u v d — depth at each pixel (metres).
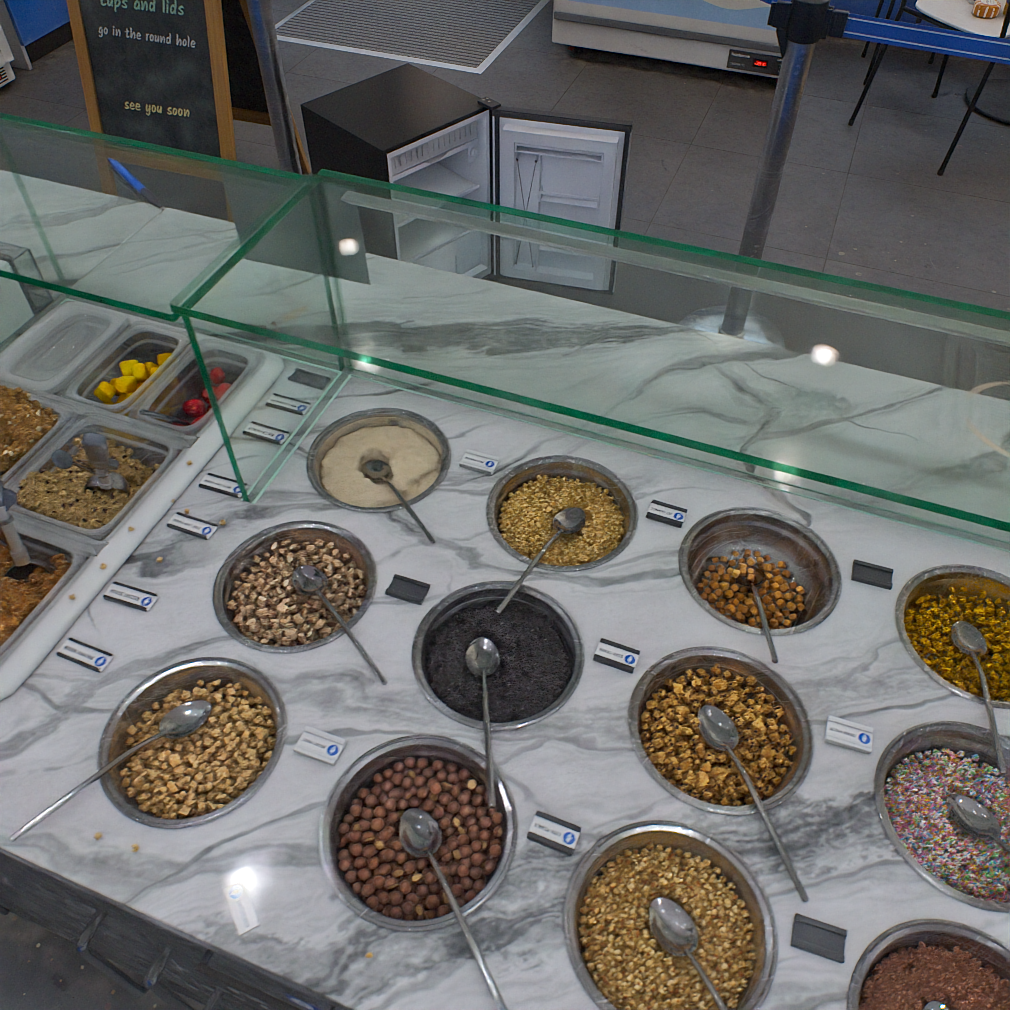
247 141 3.476
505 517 1.046
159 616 0.933
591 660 0.899
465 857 0.787
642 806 0.799
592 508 1.055
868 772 0.820
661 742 0.850
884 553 0.988
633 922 0.748
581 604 0.943
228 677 0.904
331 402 1.149
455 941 0.725
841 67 3.916
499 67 3.913
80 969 1.540
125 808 0.797
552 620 0.949
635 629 0.923
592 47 3.873
